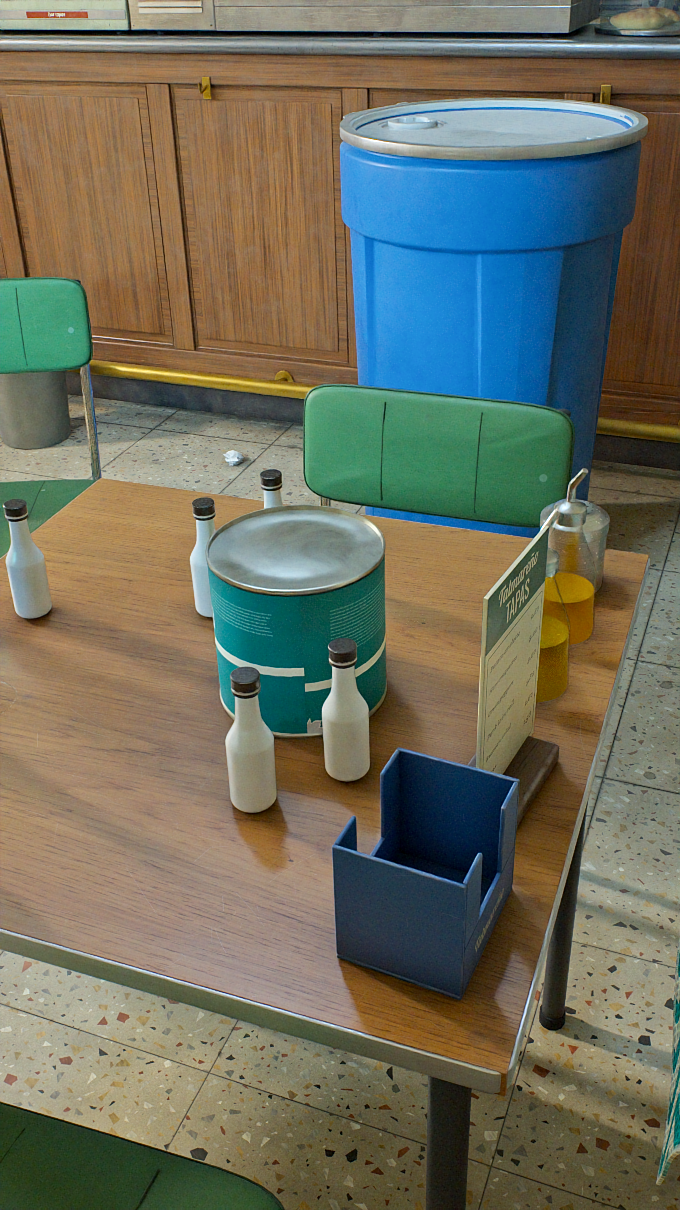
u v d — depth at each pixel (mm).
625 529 2886
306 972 780
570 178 2065
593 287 2277
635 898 1823
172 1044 1612
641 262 2906
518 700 912
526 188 2053
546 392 2304
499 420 1466
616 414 3120
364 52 2853
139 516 1375
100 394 3754
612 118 2337
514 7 2734
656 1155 1450
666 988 1671
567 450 1458
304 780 951
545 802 920
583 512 1054
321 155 3065
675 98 2691
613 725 2205
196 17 3020
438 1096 798
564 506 1055
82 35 3152
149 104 3159
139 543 1316
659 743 2154
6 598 1218
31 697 1063
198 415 3616
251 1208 947
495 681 845
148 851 884
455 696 1046
